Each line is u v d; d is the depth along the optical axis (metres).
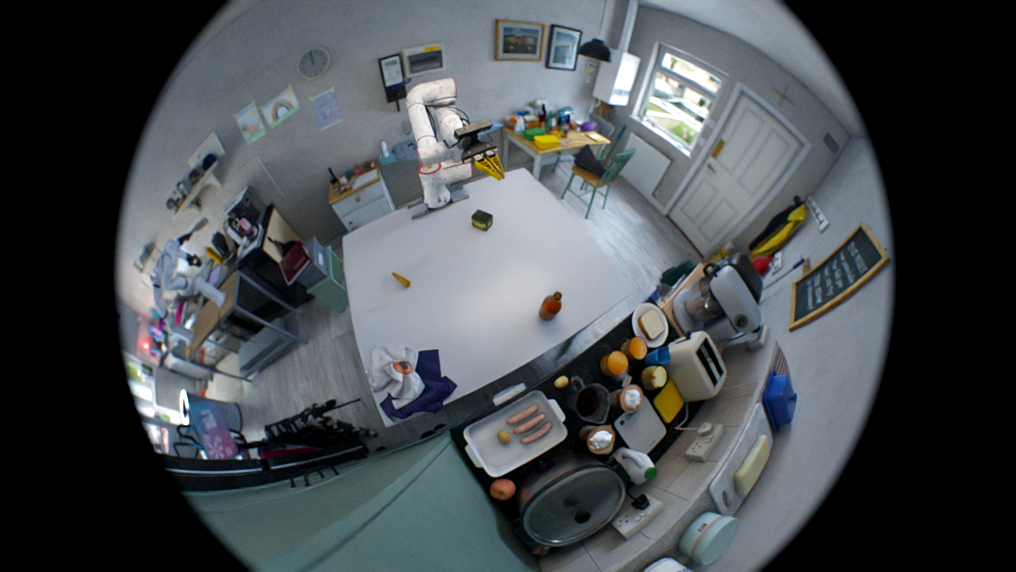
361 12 0.504
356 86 0.986
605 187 2.666
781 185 0.824
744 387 0.443
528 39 1.221
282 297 1.371
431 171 0.933
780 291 0.591
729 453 0.190
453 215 1.110
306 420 0.699
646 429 0.576
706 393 0.493
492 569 0.158
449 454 0.478
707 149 1.473
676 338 0.770
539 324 0.846
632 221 2.374
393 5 0.573
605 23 1.150
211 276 0.768
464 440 0.587
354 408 1.289
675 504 0.259
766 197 1.047
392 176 1.848
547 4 0.910
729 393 0.503
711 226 1.920
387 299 0.867
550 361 1.586
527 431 0.608
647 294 1.893
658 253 2.156
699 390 0.521
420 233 1.046
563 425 0.586
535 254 1.006
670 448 0.527
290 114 0.798
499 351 0.789
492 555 0.205
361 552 0.060
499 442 0.587
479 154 0.616
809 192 0.527
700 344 0.567
